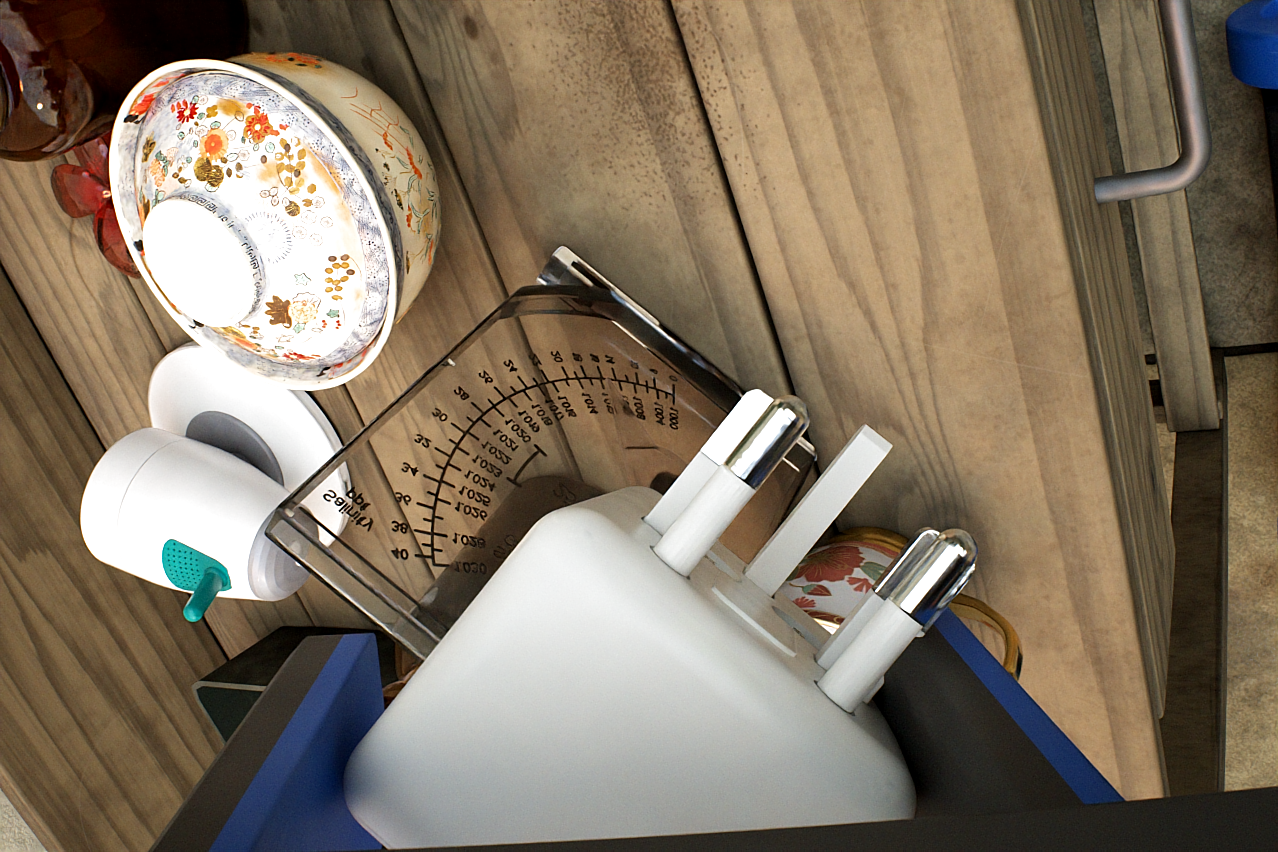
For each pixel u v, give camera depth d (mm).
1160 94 941
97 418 602
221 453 504
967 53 325
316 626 612
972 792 84
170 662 633
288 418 516
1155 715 426
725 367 416
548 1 372
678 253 400
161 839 79
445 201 431
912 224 358
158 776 618
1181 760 753
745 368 413
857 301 380
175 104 360
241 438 528
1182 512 981
